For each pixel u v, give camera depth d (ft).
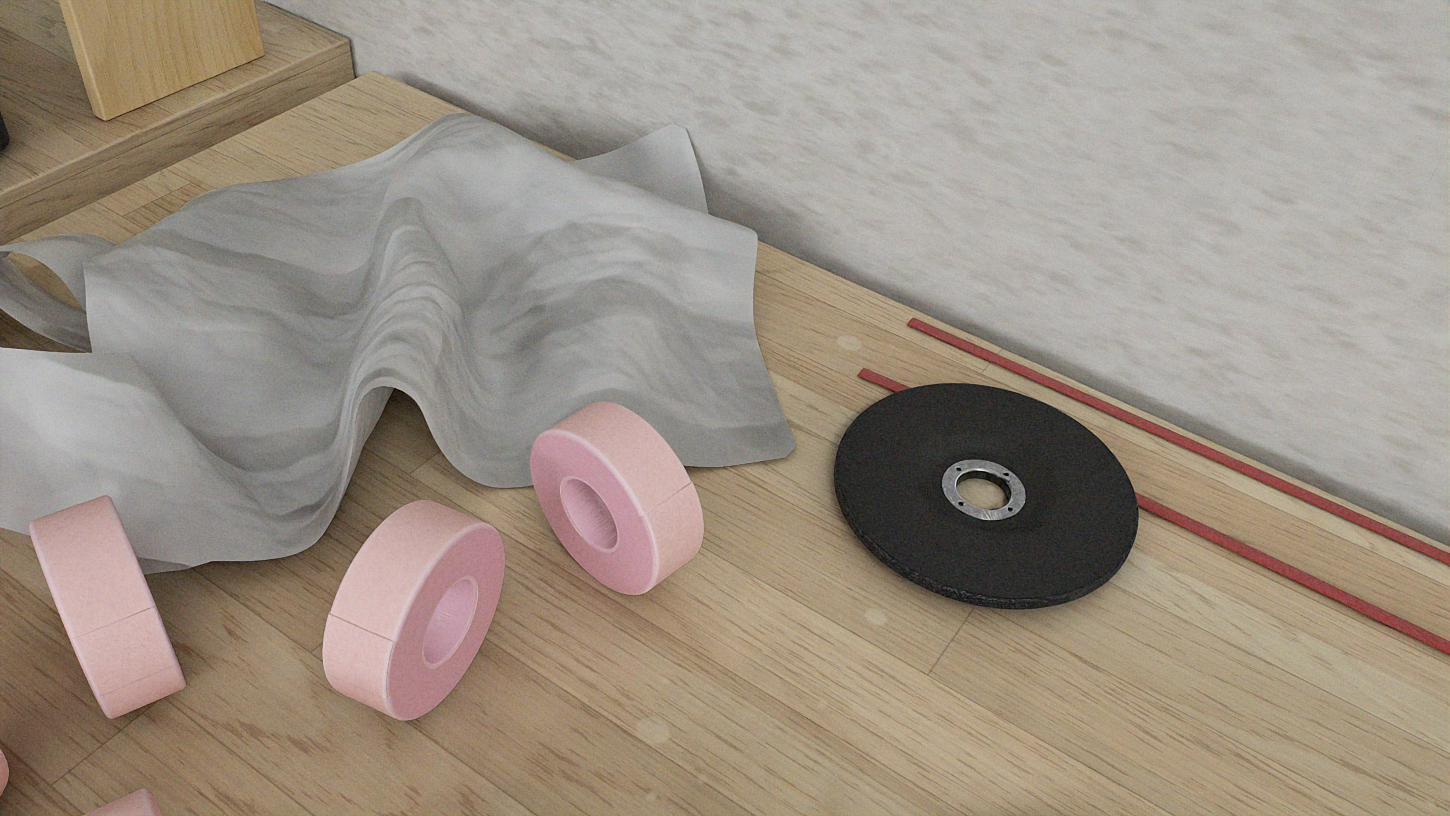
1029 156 1.807
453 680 1.391
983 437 1.734
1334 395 1.733
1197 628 1.542
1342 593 1.595
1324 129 1.549
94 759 1.308
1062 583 1.538
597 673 1.432
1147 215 1.750
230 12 2.361
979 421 1.752
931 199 1.947
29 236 1.978
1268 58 1.541
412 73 2.512
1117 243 1.800
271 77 2.429
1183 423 1.901
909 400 1.775
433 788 1.310
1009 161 1.830
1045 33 1.691
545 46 2.254
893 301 2.005
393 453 1.674
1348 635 1.550
